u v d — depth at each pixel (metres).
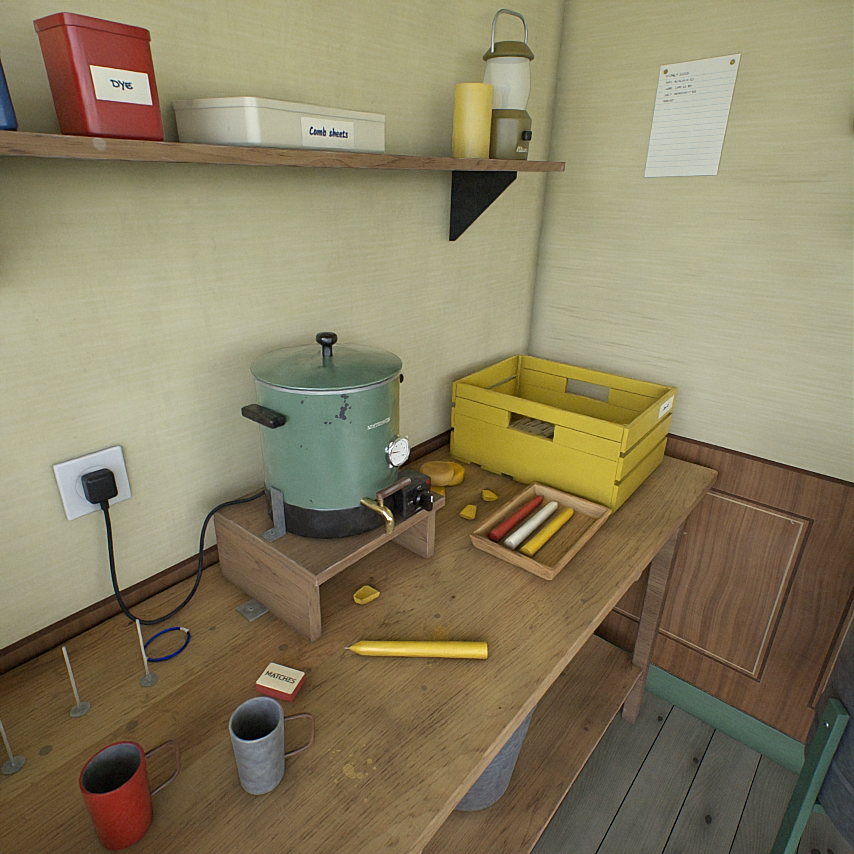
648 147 1.301
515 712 0.733
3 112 0.520
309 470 0.795
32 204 0.668
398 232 1.123
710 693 1.607
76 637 0.839
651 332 1.414
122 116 0.592
